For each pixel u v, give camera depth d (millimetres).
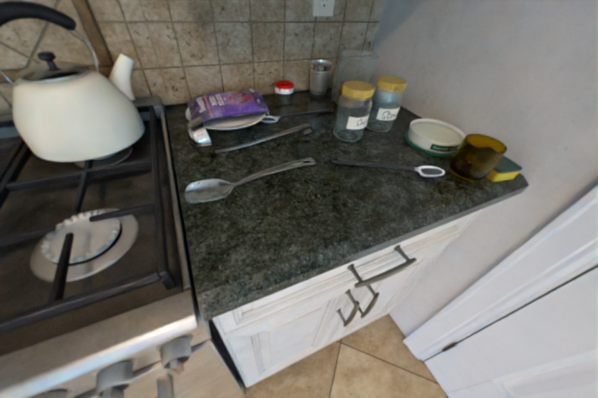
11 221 392
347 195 474
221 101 634
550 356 604
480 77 591
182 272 329
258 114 683
